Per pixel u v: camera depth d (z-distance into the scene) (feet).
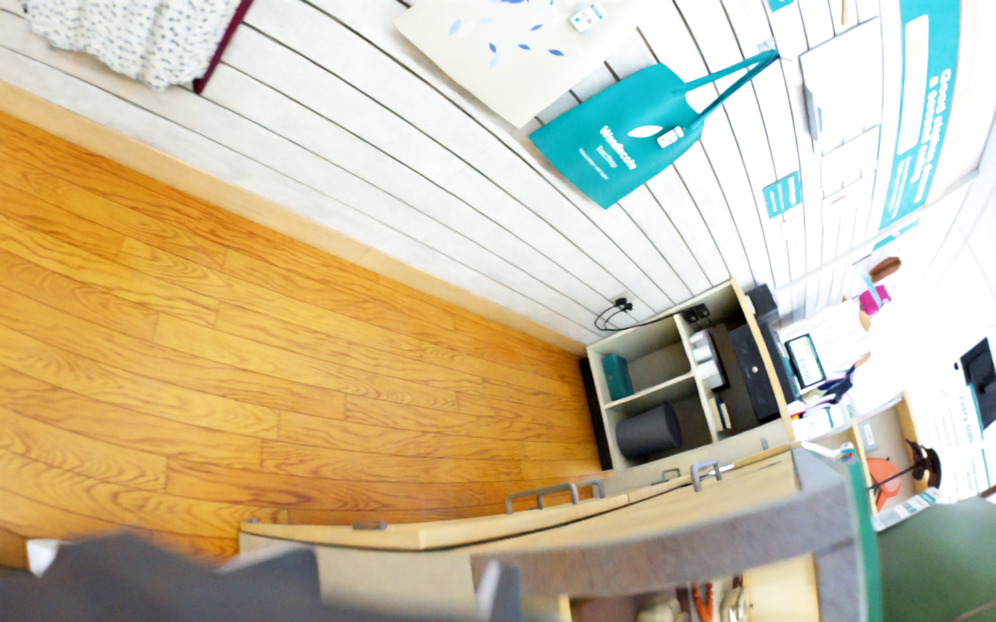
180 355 2.213
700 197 3.632
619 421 6.313
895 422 2.860
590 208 3.650
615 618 0.856
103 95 1.632
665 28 2.066
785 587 1.818
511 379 5.121
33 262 1.416
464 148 2.880
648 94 2.394
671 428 5.979
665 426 5.392
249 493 2.199
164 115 2.000
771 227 4.196
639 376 7.283
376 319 3.828
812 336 6.186
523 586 0.647
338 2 1.733
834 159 3.109
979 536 0.262
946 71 1.696
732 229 4.166
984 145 2.481
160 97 1.869
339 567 1.047
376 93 2.345
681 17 2.012
